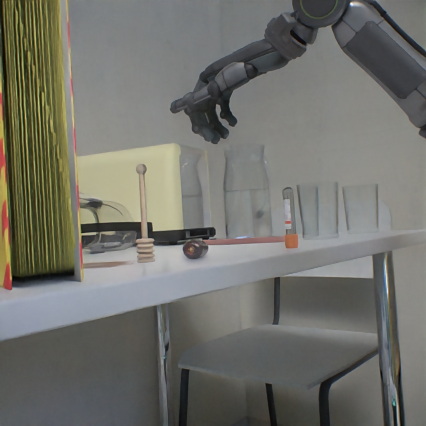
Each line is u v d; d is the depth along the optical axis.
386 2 1.449
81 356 1.269
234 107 1.793
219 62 0.733
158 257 0.633
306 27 0.674
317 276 1.455
